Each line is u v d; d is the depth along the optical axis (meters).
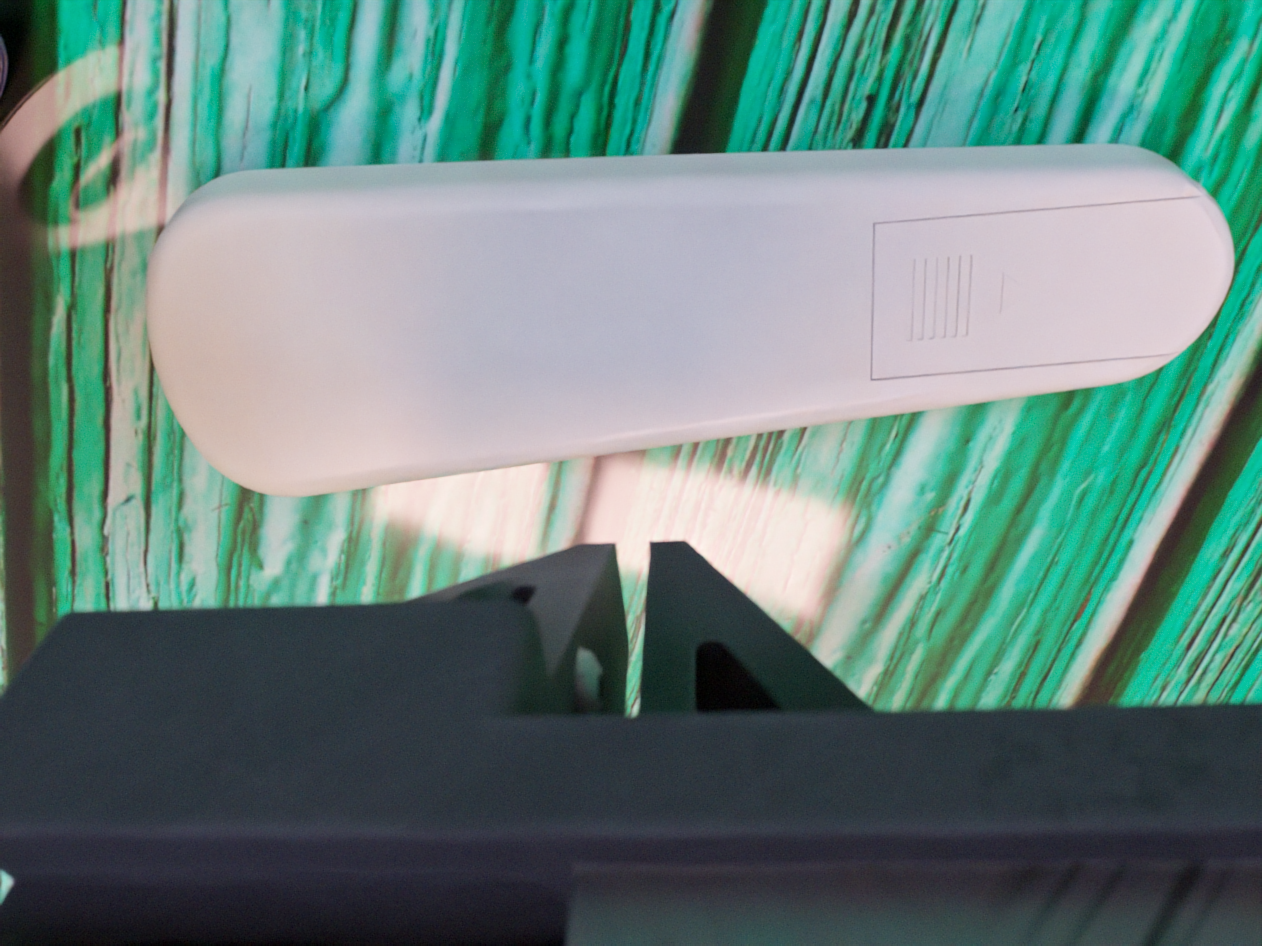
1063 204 0.141
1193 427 0.181
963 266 0.145
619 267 0.144
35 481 0.184
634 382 0.151
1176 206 0.142
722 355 0.150
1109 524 0.190
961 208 0.141
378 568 0.193
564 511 0.188
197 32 0.152
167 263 0.143
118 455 0.182
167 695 0.052
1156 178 0.141
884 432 0.181
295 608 0.057
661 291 0.146
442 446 0.155
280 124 0.158
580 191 0.141
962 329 0.149
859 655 0.202
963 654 0.202
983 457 0.183
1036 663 0.203
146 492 0.185
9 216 0.164
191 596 0.195
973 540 0.191
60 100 0.156
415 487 0.185
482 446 0.155
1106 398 0.179
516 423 0.154
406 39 0.153
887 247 0.144
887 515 0.188
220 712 0.051
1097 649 0.202
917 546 0.191
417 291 0.145
